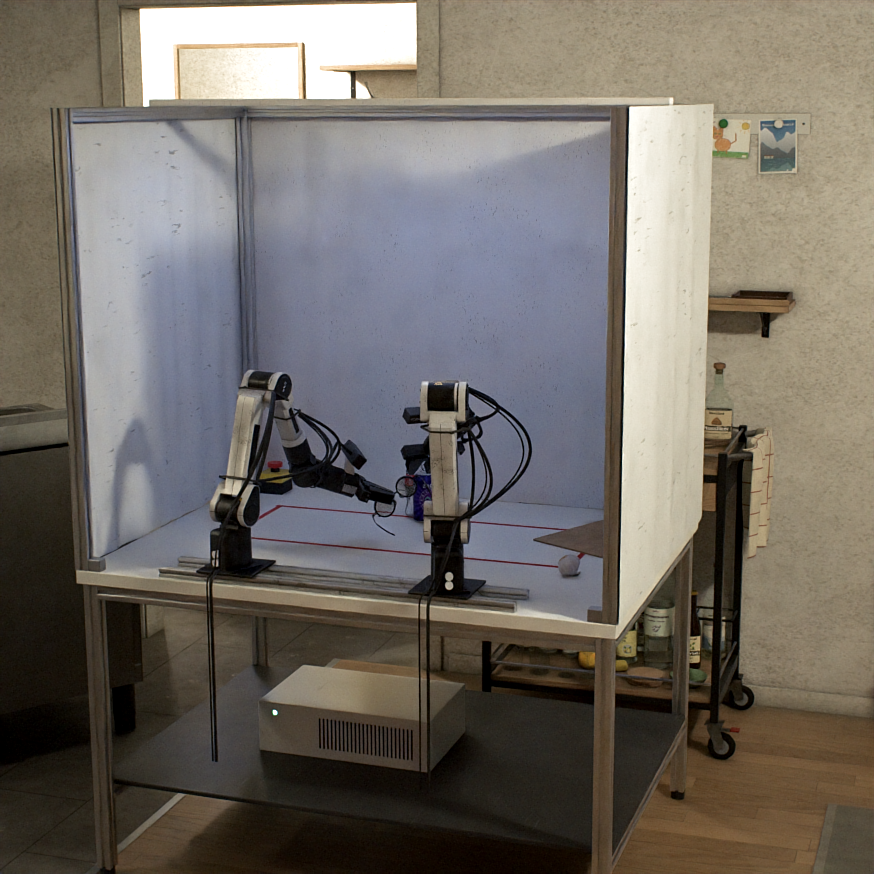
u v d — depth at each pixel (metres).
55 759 4.453
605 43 4.596
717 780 4.300
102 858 3.775
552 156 4.015
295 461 3.703
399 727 3.787
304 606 3.458
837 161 4.463
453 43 4.732
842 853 3.872
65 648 4.455
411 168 4.138
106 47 5.063
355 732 3.827
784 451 4.663
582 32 4.610
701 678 4.517
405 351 4.242
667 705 4.451
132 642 4.577
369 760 3.830
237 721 4.101
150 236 3.859
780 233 4.548
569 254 4.050
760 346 4.626
